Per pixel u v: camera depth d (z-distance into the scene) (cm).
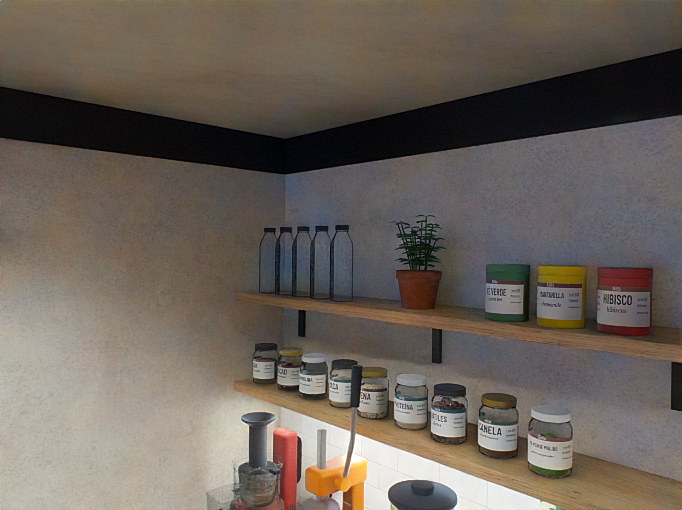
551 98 127.9
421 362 157.2
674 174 110.4
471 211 145.1
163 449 173.8
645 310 98.0
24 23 101.4
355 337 176.8
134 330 166.9
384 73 127.0
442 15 95.4
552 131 127.7
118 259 163.3
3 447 144.0
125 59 120.0
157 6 93.5
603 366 120.3
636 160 115.6
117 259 163.1
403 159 162.3
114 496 163.7
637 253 115.3
